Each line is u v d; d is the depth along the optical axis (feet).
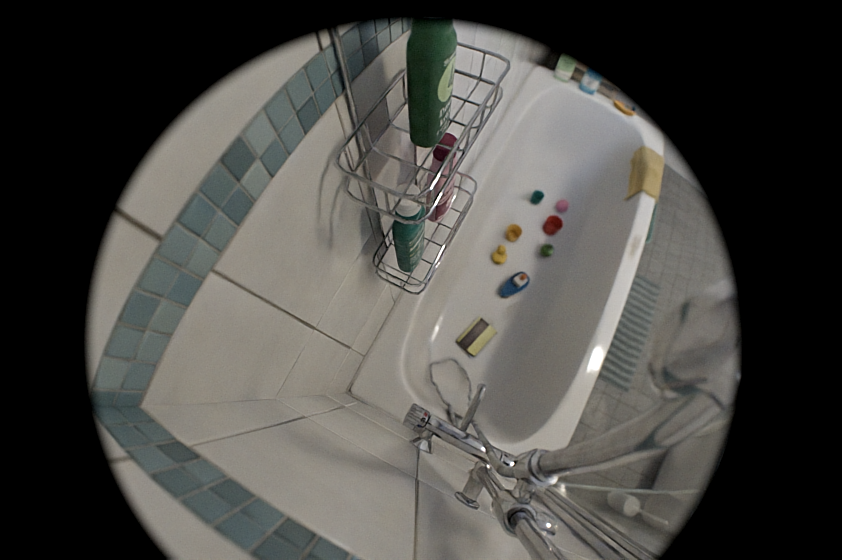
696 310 0.408
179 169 0.515
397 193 0.908
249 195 0.741
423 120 0.960
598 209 4.386
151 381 0.705
